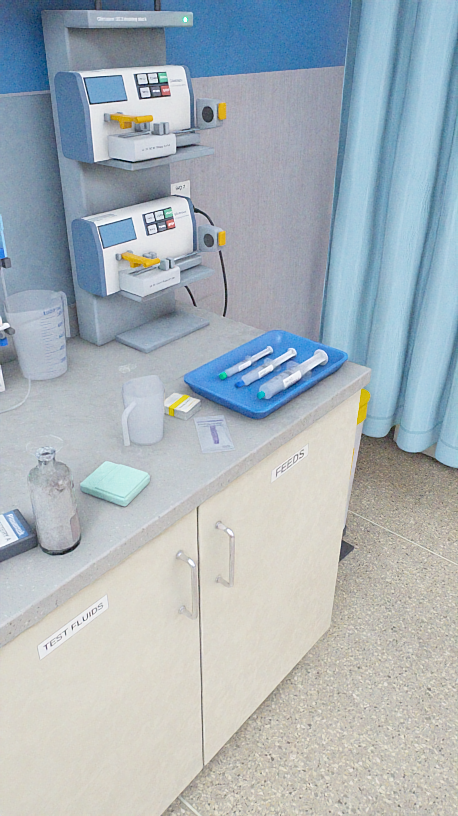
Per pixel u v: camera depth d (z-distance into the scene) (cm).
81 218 123.5
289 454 121.5
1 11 110.8
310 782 150.6
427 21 158.6
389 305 196.9
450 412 199.5
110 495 96.0
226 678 134.8
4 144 119.0
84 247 124.1
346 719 164.2
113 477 99.0
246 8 153.7
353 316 211.6
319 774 152.2
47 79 121.5
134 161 112.9
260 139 173.9
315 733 160.9
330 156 202.0
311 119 188.0
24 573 84.4
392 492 242.7
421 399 203.6
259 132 172.6
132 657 104.0
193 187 160.8
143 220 129.2
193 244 141.4
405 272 191.0
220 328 150.7
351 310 210.0
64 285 140.4
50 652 87.6
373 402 215.0
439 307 187.5
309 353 138.7
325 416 127.8
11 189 123.2
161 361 136.2
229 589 121.8
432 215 189.1
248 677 143.6
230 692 138.9
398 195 181.5
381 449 266.7
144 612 102.1
